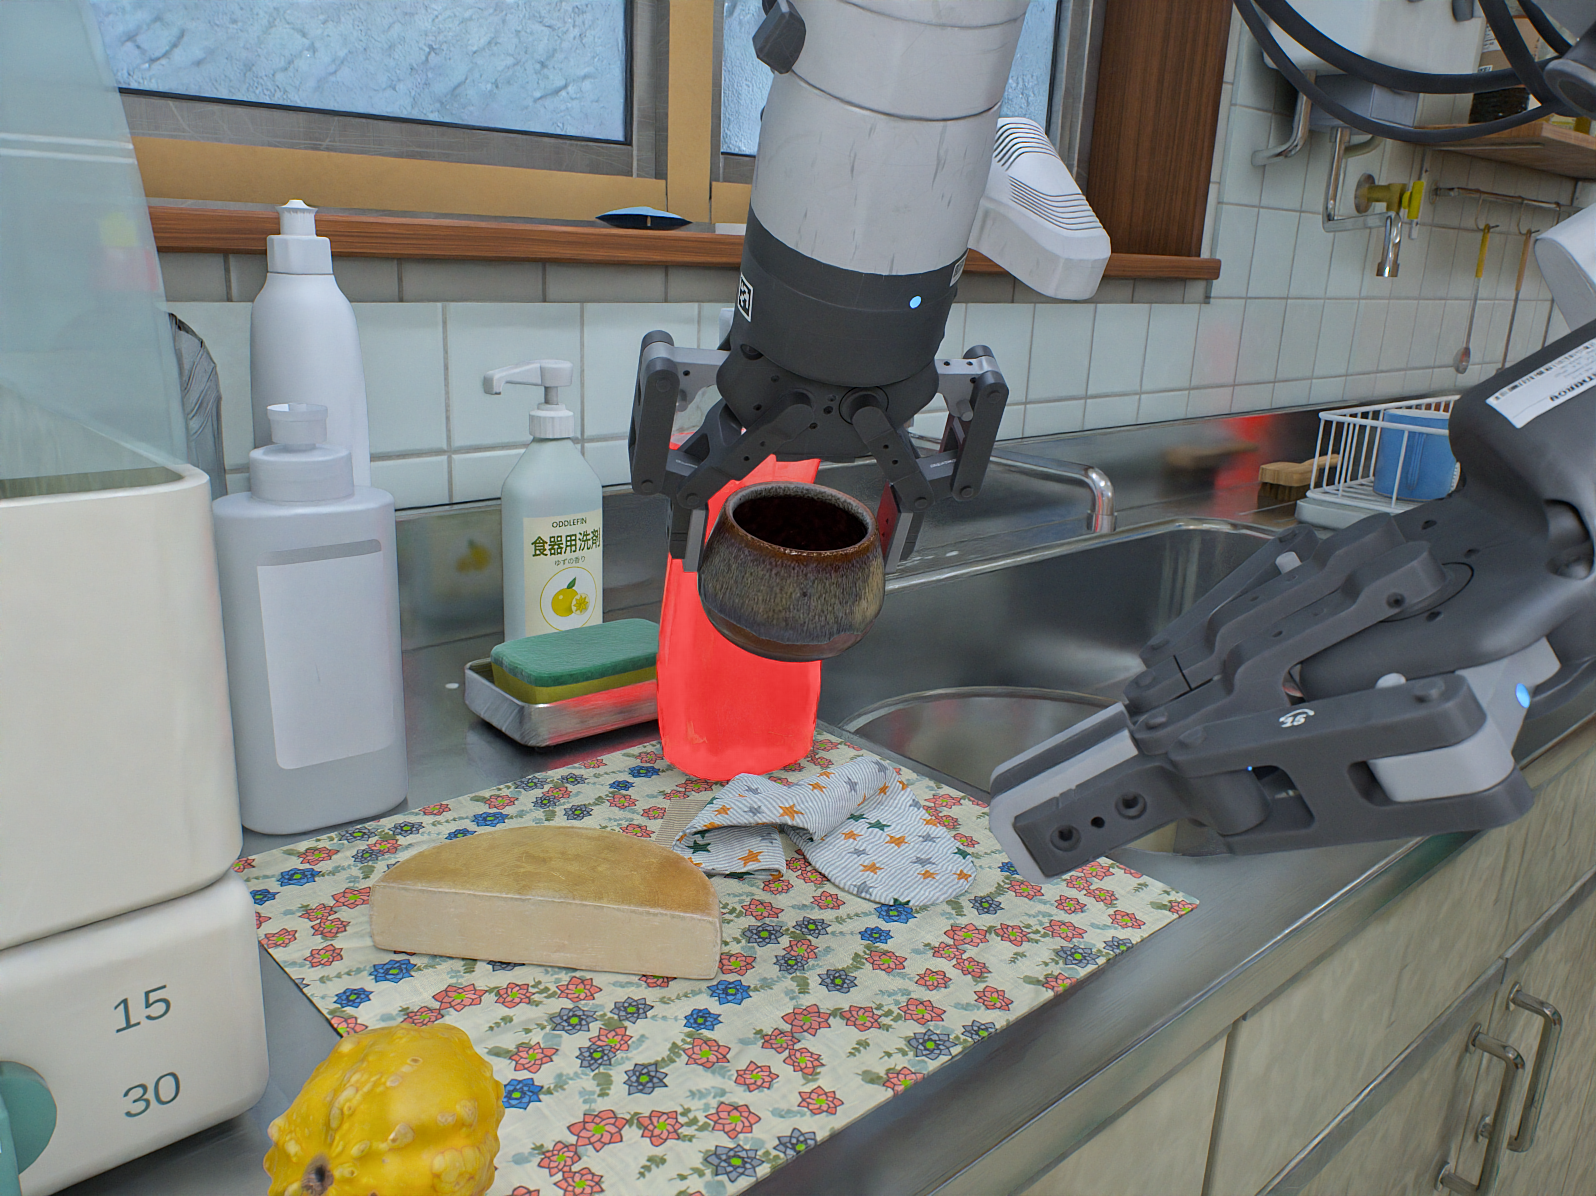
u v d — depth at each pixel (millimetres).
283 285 661
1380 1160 764
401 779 610
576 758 679
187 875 351
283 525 539
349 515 555
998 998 476
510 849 513
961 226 388
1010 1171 411
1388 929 668
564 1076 420
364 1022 444
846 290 389
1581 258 278
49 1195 362
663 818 610
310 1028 442
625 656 714
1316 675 245
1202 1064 534
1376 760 213
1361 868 595
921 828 605
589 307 892
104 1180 368
